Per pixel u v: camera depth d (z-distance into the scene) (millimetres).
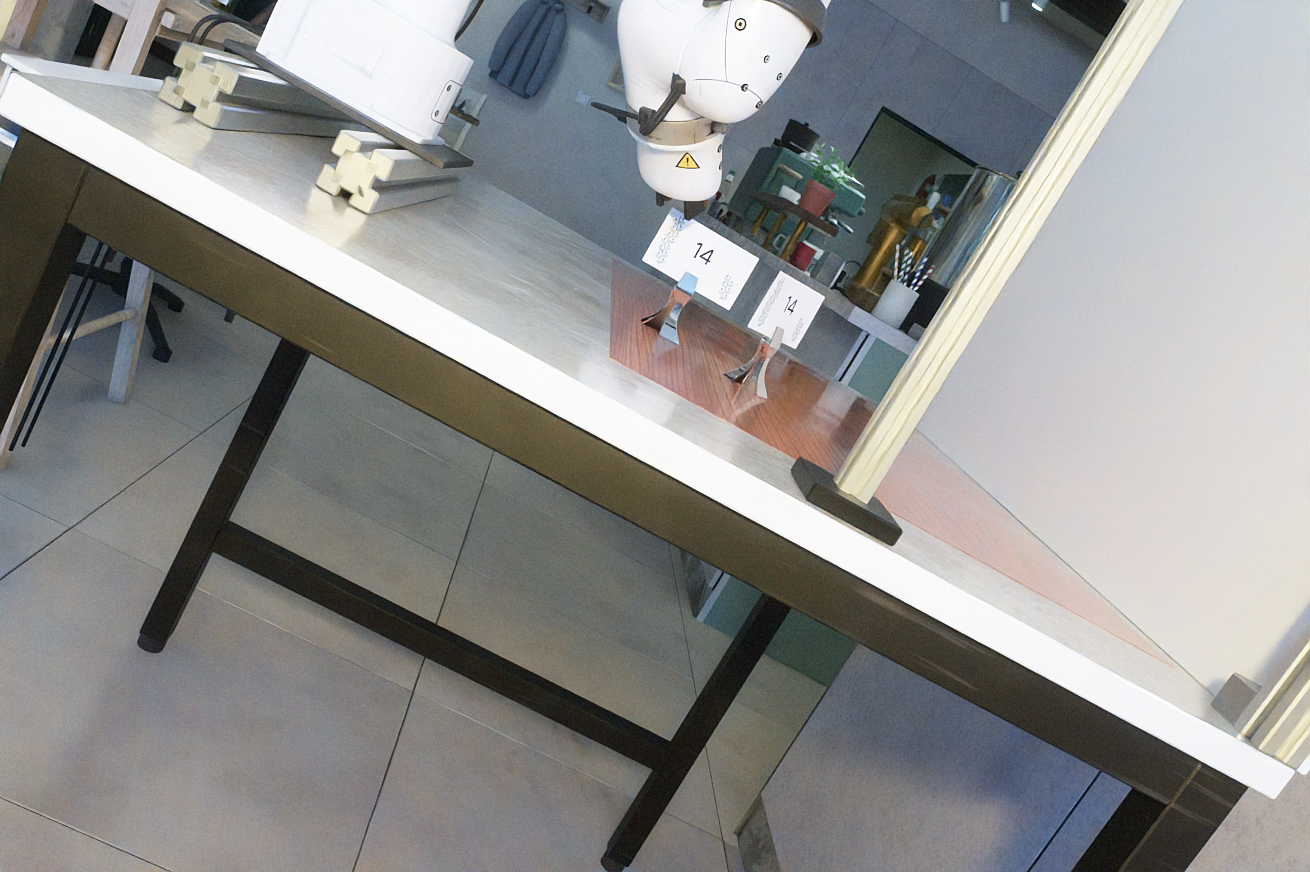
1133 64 596
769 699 2677
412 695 1852
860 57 7453
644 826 1667
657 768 1644
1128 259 1191
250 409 1500
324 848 1410
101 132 565
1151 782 679
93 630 1562
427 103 869
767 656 2949
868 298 2889
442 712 1849
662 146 814
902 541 675
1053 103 7574
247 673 1662
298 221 593
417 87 856
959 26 7426
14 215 584
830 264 3295
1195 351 989
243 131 775
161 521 1933
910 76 7495
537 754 1886
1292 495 788
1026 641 644
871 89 7507
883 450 650
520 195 7596
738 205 5754
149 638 1578
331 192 724
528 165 7548
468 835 1587
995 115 7579
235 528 1562
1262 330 915
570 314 803
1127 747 673
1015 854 1256
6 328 598
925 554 676
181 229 587
